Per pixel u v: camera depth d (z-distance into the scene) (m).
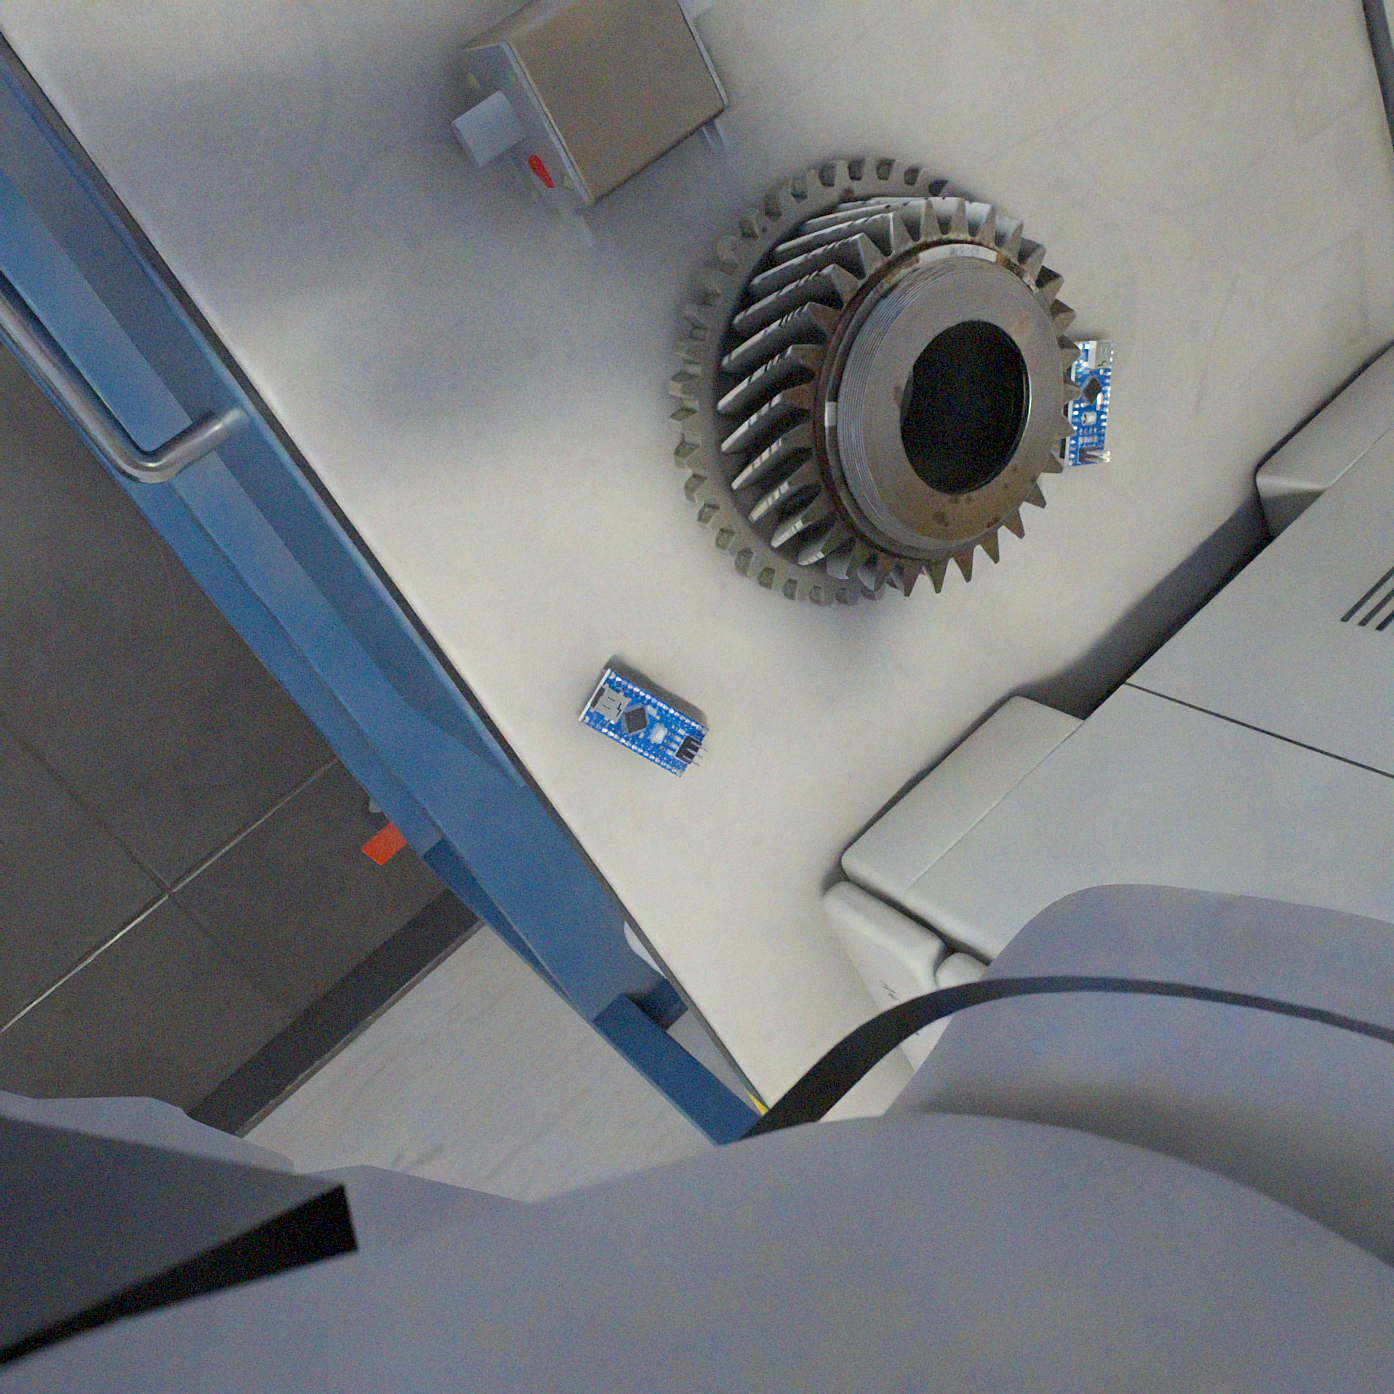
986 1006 0.091
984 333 0.427
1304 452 0.569
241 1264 0.050
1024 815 0.480
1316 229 0.565
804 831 0.501
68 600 1.167
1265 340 0.566
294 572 0.810
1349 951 0.094
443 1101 1.215
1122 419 0.533
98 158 0.329
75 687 1.188
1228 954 0.092
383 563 0.393
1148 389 0.537
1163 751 0.475
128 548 1.182
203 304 0.349
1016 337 0.420
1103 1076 0.079
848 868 0.501
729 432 0.431
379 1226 0.092
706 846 0.479
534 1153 1.125
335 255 0.362
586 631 0.431
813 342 0.401
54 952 1.236
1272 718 0.466
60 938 1.236
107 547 1.173
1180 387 0.546
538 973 1.096
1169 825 0.449
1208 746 0.468
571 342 0.404
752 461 0.429
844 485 0.409
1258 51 0.522
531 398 0.402
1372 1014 0.084
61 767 1.199
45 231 0.698
